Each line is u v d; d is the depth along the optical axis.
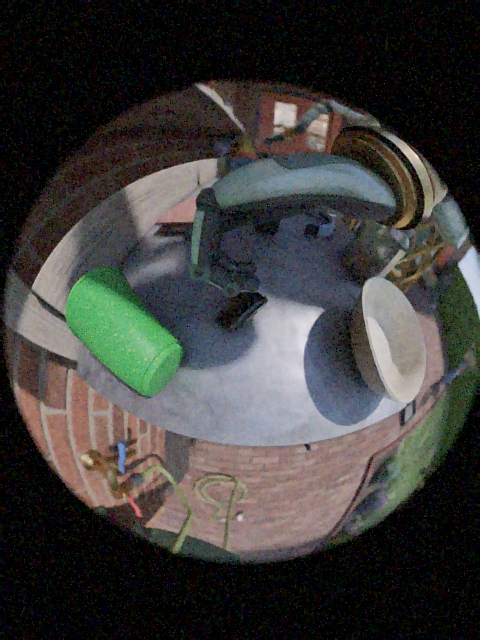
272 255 0.174
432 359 0.844
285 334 0.129
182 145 0.197
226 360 0.118
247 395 0.106
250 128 0.539
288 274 0.160
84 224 0.067
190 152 0.266
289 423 0.096
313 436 0.089
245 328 0.131
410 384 0.068
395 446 0.449
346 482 0.430
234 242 0.185
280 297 0.146
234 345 0.124
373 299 0.128
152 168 0.172
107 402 0.185
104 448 0.114
